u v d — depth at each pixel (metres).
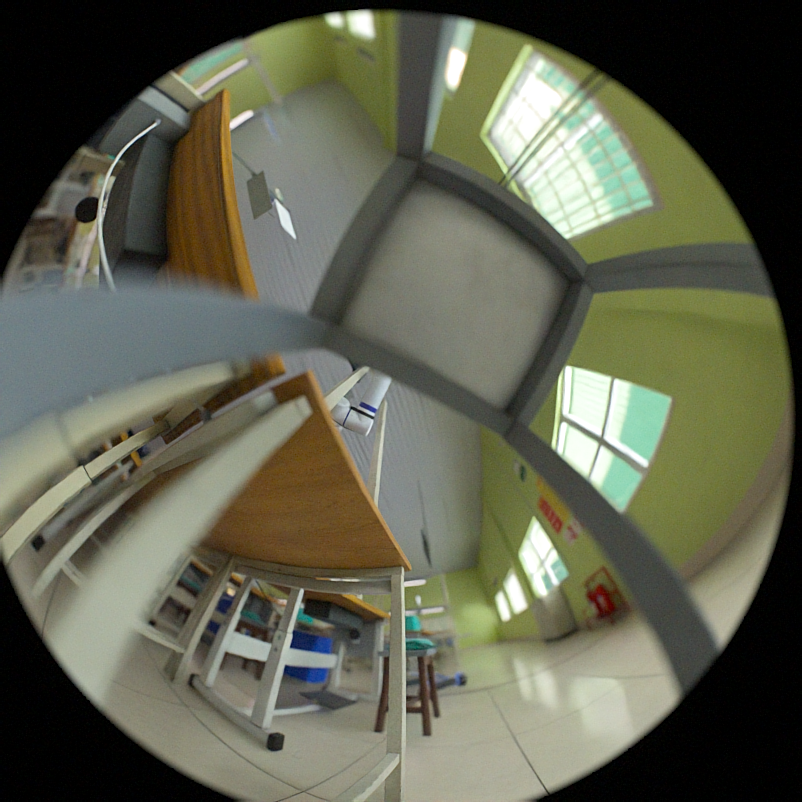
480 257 0.190
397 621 0.322
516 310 0.218
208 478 0.095
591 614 0.661
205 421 0.221
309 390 0.267
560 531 1.668
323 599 0.739
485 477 5.074
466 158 0.793
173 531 0.056
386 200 0.137
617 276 0.091
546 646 0.795
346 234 0.159
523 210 0.120
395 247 0.193
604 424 1.018
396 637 0.280
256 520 0.431
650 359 0.429
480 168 0.793
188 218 0.107
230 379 0.223
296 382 0.262
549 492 1.966
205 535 0.586
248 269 0.194
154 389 0.104
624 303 0.454
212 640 0.463
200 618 0.270
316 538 0.437
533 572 2.424
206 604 0.340
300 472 0.335
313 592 0.681
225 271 0.172
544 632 1.125
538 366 0.235
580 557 1.182
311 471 0.332
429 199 0.155
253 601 1.066
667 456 0.356
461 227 0.172
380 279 0.214
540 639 1.342
